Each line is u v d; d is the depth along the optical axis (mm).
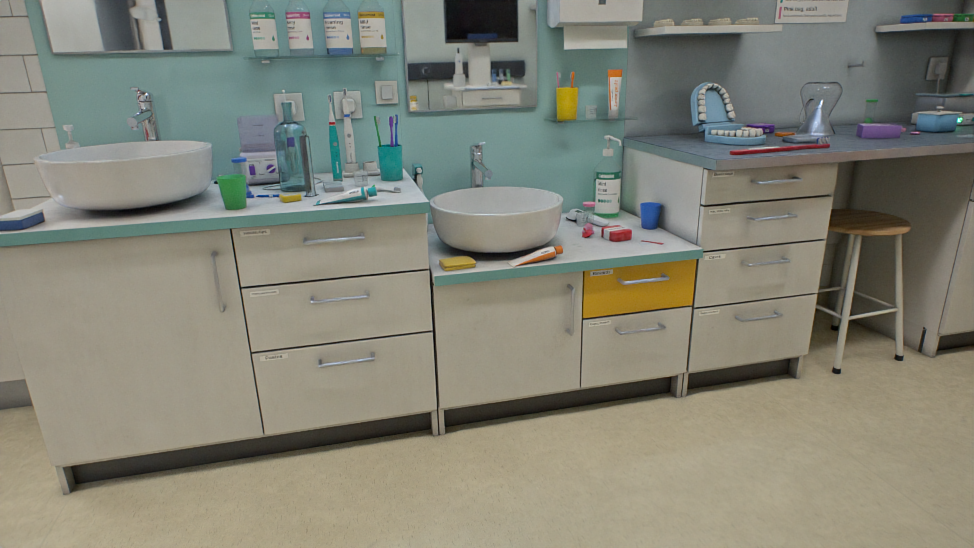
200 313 1539
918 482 1584
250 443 1745
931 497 1529
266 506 1560
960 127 2248
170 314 1523
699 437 1795
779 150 1798
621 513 1503
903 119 2480
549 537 1434
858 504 1512
